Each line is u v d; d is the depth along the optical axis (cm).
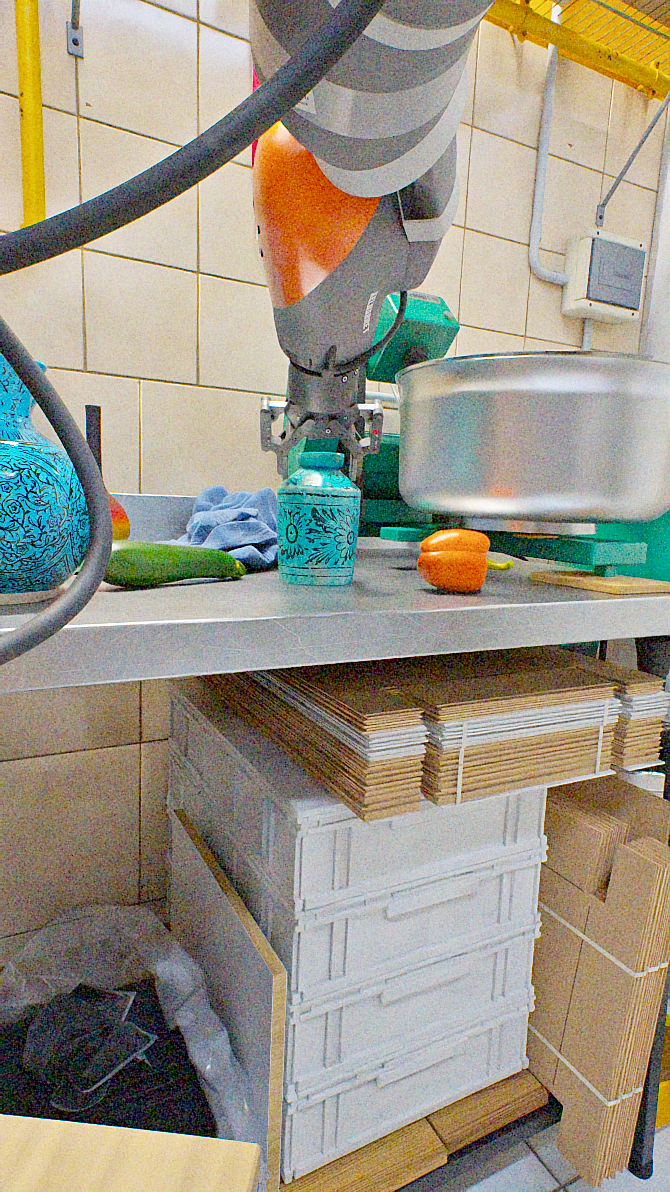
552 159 160.6
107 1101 85.0
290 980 82.9
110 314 121.1
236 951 88.5
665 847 99.0
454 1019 95.7
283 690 96.8
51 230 16.2
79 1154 28.5
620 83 166.4
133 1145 28.9
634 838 104.4
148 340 124.7
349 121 41.8
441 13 34.7
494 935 97.1
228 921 91.0
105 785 133.3
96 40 114.4
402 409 103.8
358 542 144.8
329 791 83.9
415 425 99.4
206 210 126.1
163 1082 88.1
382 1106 92.6
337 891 83.1
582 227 167.8
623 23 164.6
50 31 111.4
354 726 76.7
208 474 133.5
